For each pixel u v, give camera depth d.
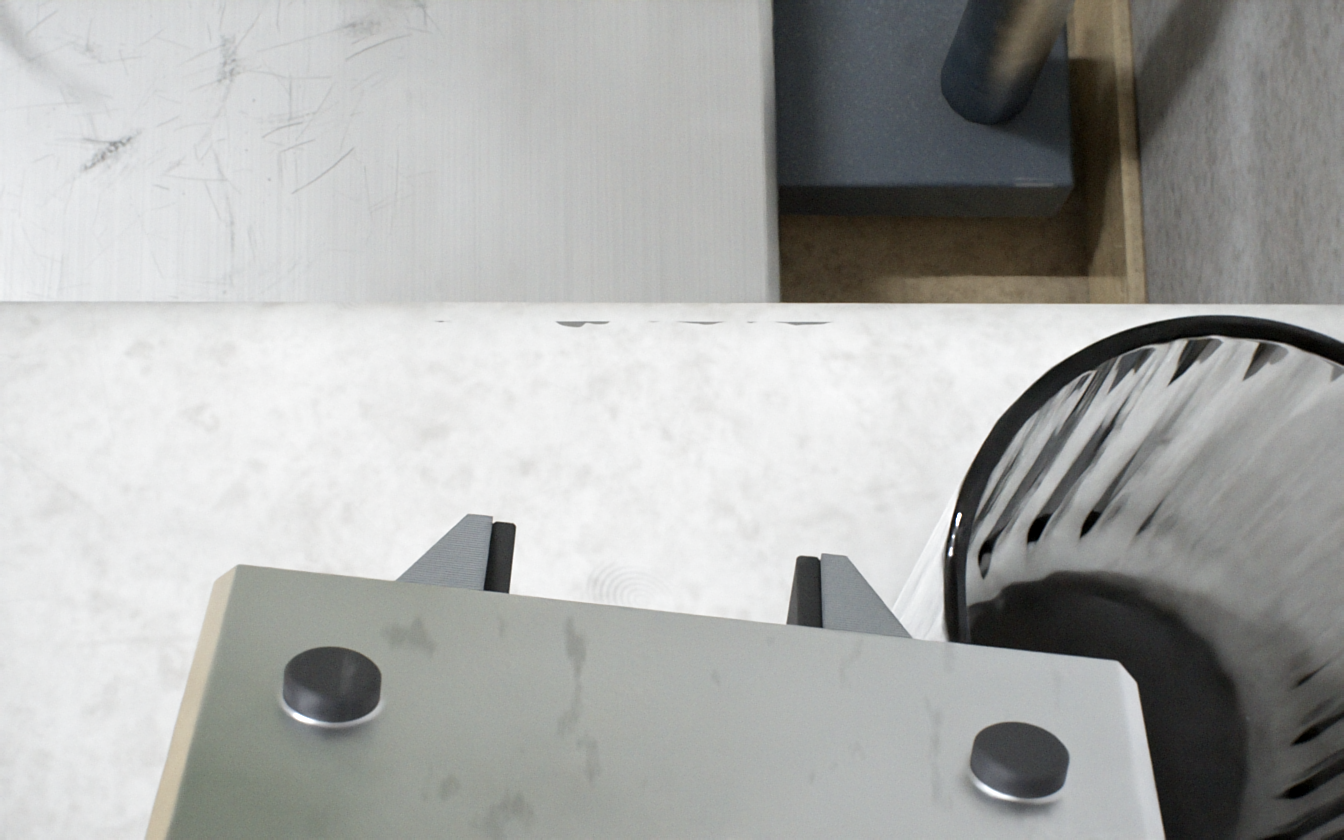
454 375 0.467
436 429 0.465
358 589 0.210
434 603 0.210
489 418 0.466
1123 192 1.307
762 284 1.248
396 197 1.248
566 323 0.473
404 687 0.201
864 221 1.380
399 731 0.197
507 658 0.205
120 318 0.469
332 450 0.463
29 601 0.455
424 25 1.267
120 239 1.236
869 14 1.329
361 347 0.468
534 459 0.465
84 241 1.235
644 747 0.198
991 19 1.228
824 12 1.328
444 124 1.257
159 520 0.459
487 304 0.476
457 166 1.253
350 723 0.197
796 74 1.320
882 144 1.315
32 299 1.228
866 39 1.326
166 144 1.248
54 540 0.457
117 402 0.463
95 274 1.232
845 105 1.318
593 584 0.460
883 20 1.329
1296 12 1.070
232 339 0.468
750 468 0.466
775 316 0.476
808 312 0.477
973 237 1.381
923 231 1.380
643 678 0.205
